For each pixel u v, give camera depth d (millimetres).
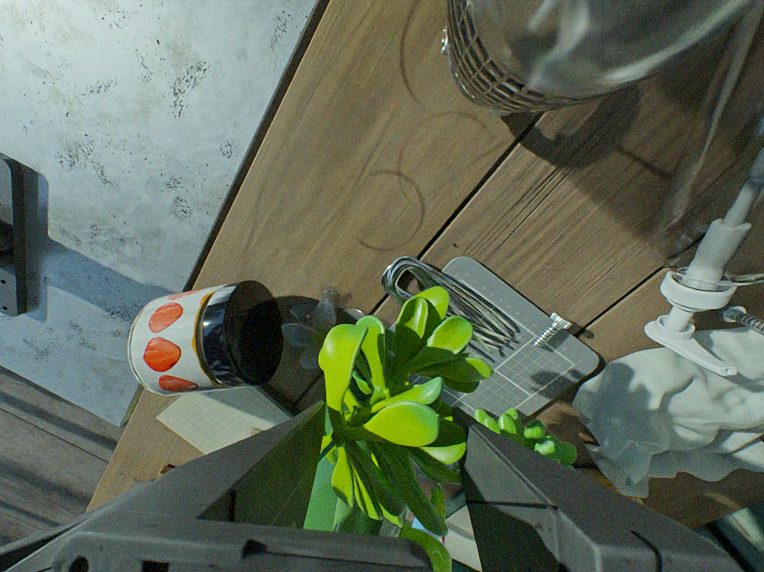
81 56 234
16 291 325
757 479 293
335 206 229
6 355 383
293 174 222
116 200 280
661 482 308
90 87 242
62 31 228
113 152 262
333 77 195
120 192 276
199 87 234
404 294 231
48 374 389
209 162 256
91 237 299
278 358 251
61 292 332
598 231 215
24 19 228
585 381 268
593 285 232
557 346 252
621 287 230
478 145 201
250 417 318
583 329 250
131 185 272
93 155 265
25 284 331
